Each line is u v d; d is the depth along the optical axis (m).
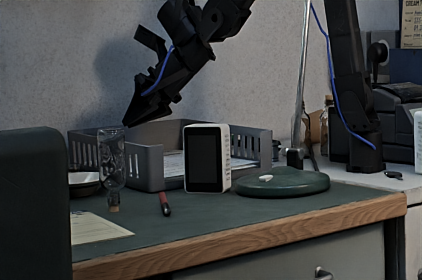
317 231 1.314
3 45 1.686
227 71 2.026
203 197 1.449
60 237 0.968
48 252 0.959
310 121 2.005
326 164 1.742
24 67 1.714
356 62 1.619
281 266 1.295
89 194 1.494
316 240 1.338
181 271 1.183
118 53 1.845
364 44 2.150
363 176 1.596
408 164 1.711
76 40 1.783
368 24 2.210
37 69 1.732
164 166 1.654
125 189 1.543
